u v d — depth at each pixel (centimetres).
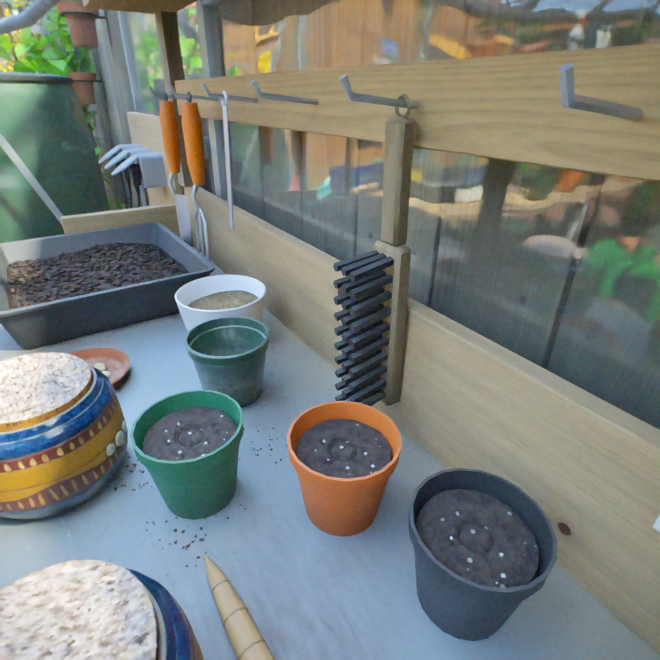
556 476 30.9
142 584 21.8
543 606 30.2
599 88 22.4
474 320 45.0
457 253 44.7
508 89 26.6
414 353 41.3
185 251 78.3
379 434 36.1
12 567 32.4
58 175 140.7
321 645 28.0
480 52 36.8
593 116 22.9
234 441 33.9
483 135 28.9
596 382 35.4
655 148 21.0
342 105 40.8
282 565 32.8
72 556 33.2
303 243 57.7
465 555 26.5
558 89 24.1
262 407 49.5
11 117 127.4
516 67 25.8
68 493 34.5
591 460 28.3
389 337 40.6
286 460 42.3
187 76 101.1
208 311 54.2
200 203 88.1
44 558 33.0
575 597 30.8
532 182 35.8
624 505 27.1
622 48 21.1
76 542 34.3
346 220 60.3
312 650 27.7
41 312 57.4
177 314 69.9
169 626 20.4
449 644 28.1
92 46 160.0
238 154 86.7
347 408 37.8
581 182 32.5
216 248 86.3
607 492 27.8
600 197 31.7
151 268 77.5
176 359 58.2
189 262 76.9
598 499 28.5
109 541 34.4
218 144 82.8
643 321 31.3
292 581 31.7
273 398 50.9
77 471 34.4
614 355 33.6
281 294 64.6
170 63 81.0
